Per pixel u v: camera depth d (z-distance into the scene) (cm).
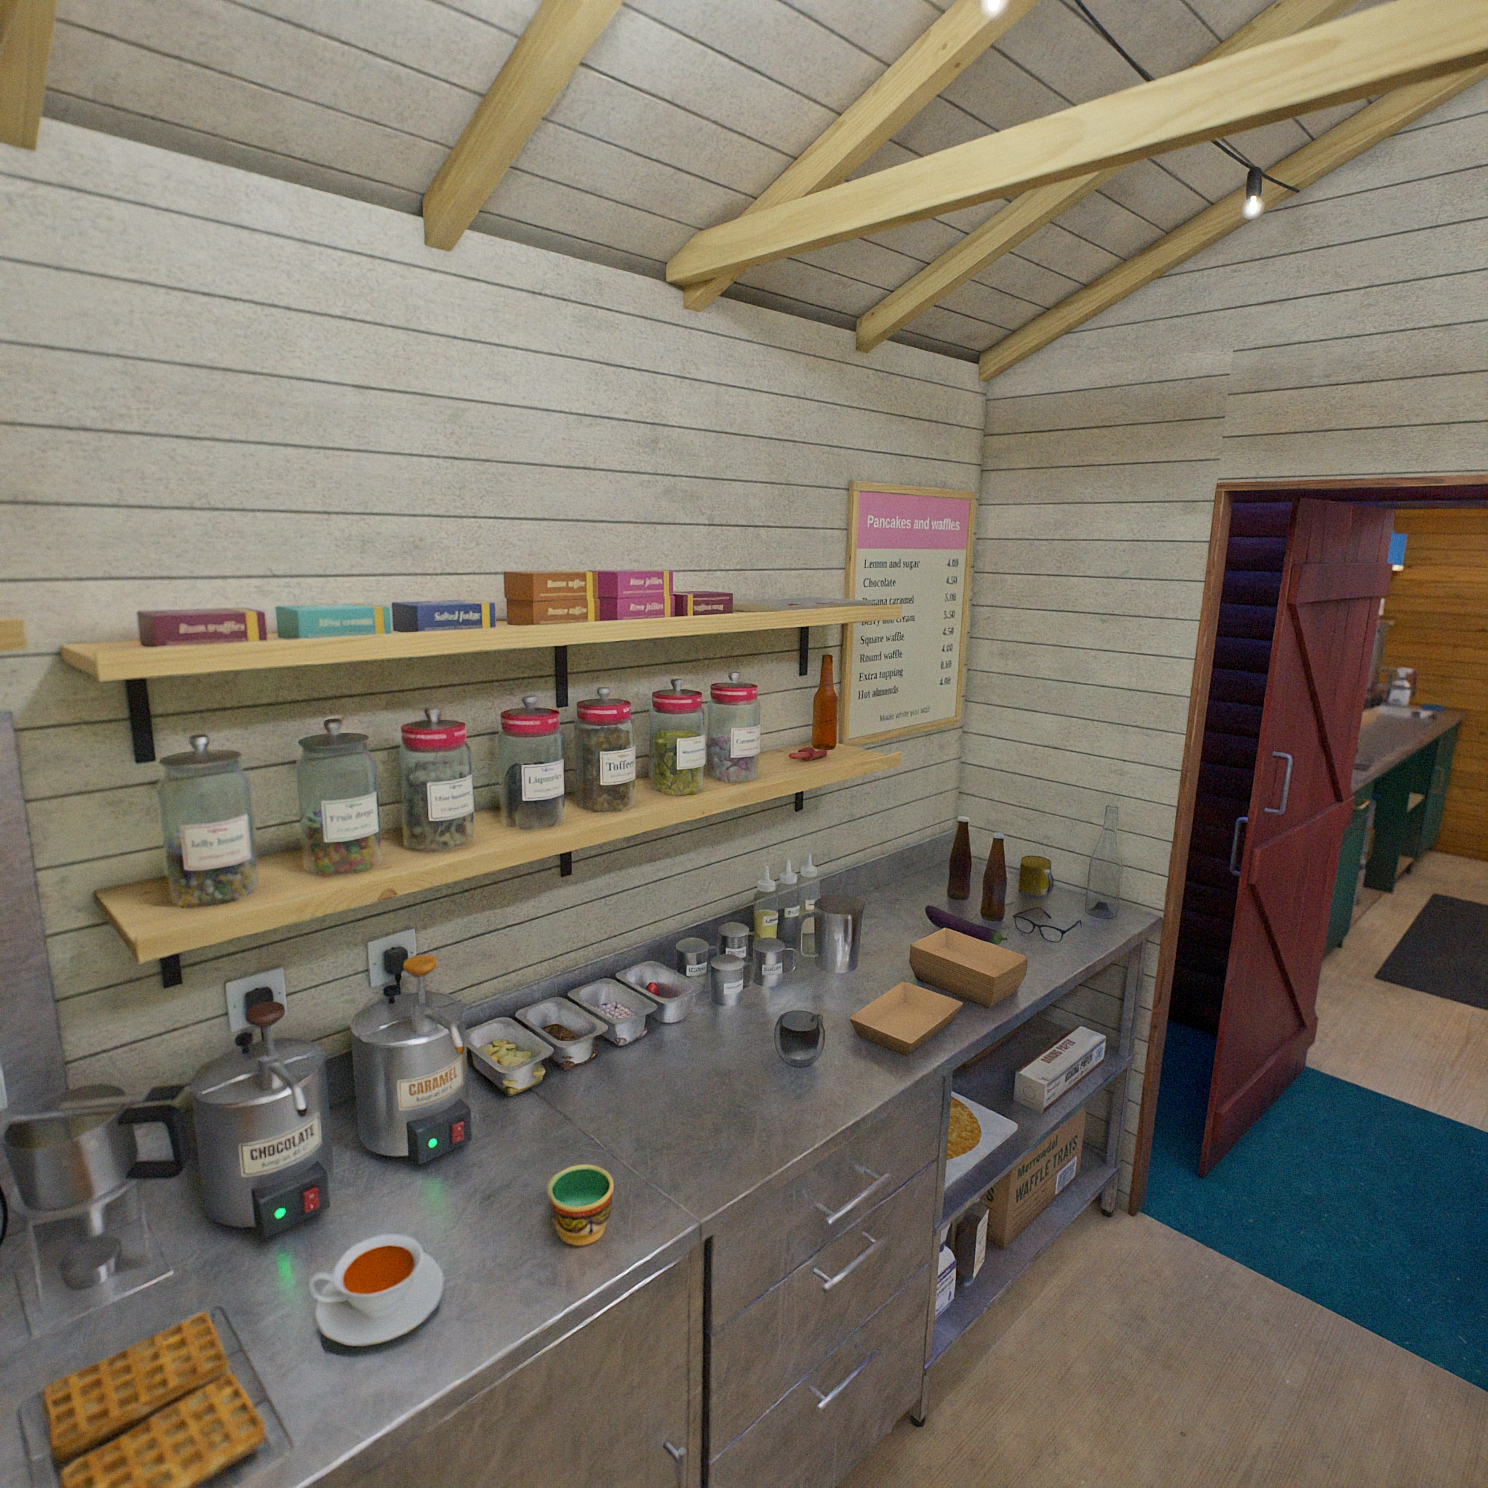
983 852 280.0
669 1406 134.5
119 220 117.9
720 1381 143.7
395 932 160.6
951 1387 206.9
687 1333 134.7
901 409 234.0
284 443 135.6
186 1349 104.9
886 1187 169.5
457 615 141.3
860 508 227.1
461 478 155.5
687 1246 129.9
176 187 121.5
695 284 178.4
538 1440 117.3
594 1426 124.1
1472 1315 228.8
